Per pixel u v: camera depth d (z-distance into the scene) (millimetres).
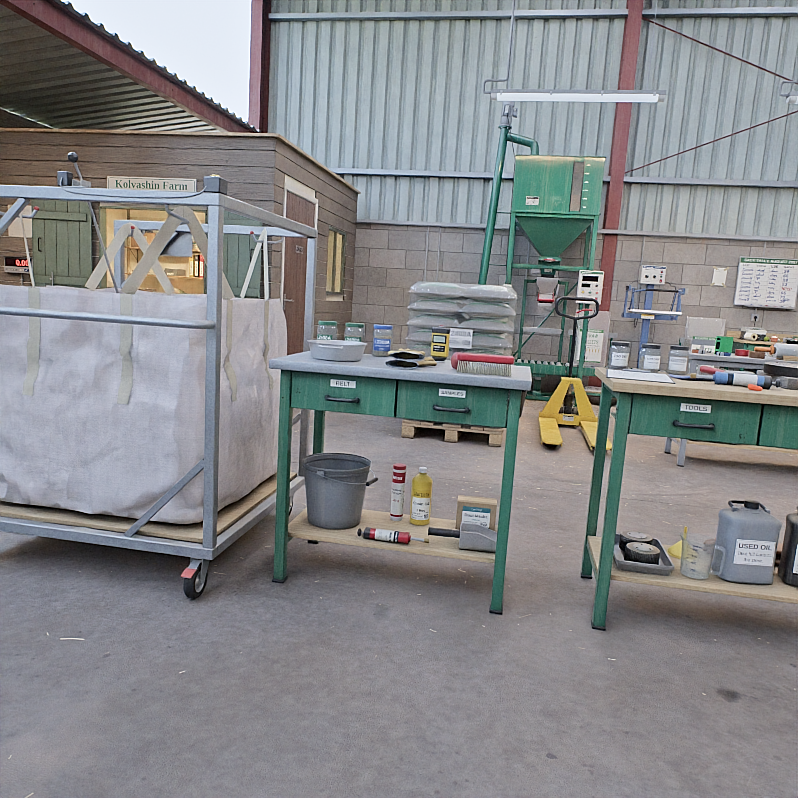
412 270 8780
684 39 8079
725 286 8110
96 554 2676
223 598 2366
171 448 2327
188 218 2333
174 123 8284
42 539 2794
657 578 2317
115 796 1426
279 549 2502
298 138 9121
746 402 2122
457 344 5119
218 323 2188
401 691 1874
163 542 2332
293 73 8995
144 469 2359
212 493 2266
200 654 1997
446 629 2244
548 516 3532
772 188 8134
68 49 5909
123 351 2330
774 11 7779
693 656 2169
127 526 2414
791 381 2241
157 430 2330
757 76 8012
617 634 2285
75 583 2410
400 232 8739
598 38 8251
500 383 2222
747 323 8126
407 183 8926
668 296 8247
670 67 8150
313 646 2083
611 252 8296
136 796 1430
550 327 8560
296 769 1541
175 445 2327
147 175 6115
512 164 8647
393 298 8880
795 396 2054
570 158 7239
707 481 4508
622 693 1933
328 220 7595
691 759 1663
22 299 2387
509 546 3056
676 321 8272
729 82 8056
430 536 2589
